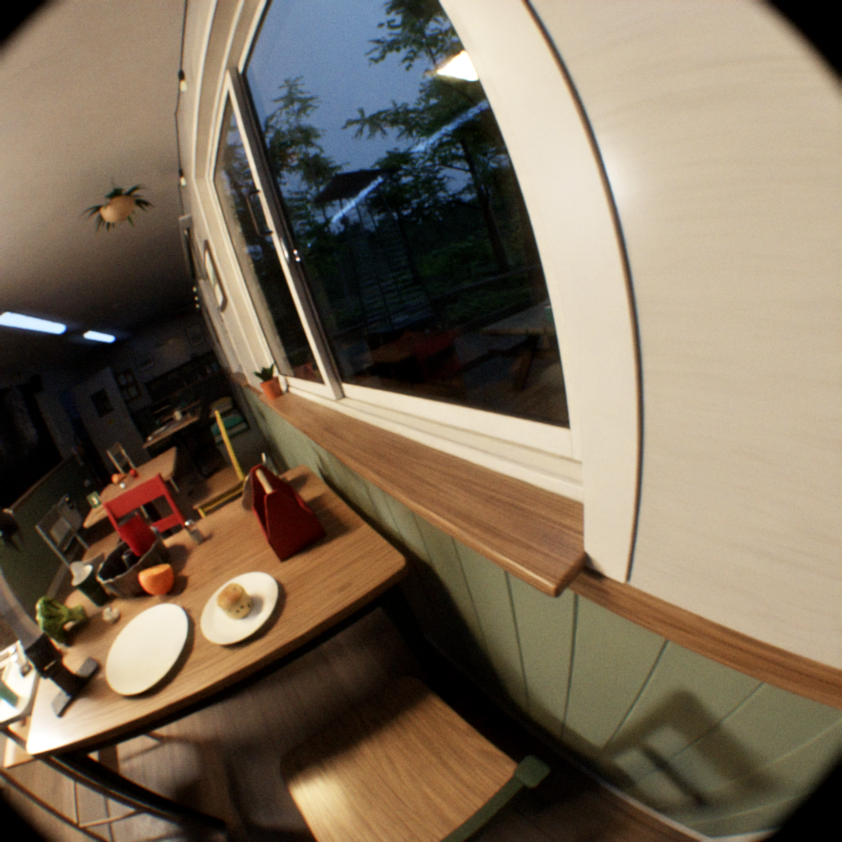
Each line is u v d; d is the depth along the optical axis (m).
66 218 1.152
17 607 0.355
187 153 1.094
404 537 0.722
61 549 1.411
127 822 0.372
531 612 0.404
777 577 0.119
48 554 2.189
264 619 0.553
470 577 0.521
